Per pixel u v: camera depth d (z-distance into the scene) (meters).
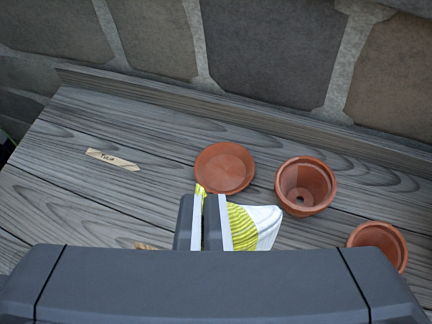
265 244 0.191
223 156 0.573
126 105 0.662
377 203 0.509
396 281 0.069
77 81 0.686
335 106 0.517
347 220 0.500
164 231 0.518
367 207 0.508
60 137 0.635
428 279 0.434
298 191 0.526
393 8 0.315
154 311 0.062
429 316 0.404
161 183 0.563
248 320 0.061
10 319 0.059
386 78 0.422
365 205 0.510
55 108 0.679
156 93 0.617
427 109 0.431
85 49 0.615
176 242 0.105
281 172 0.487
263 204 0.528
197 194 0.142
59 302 0.062
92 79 0.657
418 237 0.471
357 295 0.066
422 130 0.467
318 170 0.488
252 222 0.178
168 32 0.508
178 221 0.120
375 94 0.453
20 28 0.628
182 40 0.512
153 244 0.508
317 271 0.074
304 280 0.071
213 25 0.458
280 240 0.495
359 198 0.517
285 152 0.574
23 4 0.557
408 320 0.062
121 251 0.079
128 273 0.072
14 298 0.061
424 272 0.441
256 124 0.583
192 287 0.069
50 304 0.061
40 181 0.585
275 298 0.066
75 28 0.572
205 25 0.475
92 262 0.075
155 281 0.070
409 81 0.408
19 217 0.549
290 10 0.393
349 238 0.417
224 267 0.076
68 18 0.554
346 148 0.541
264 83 0.524
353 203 0.514
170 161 0.584
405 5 0.304
